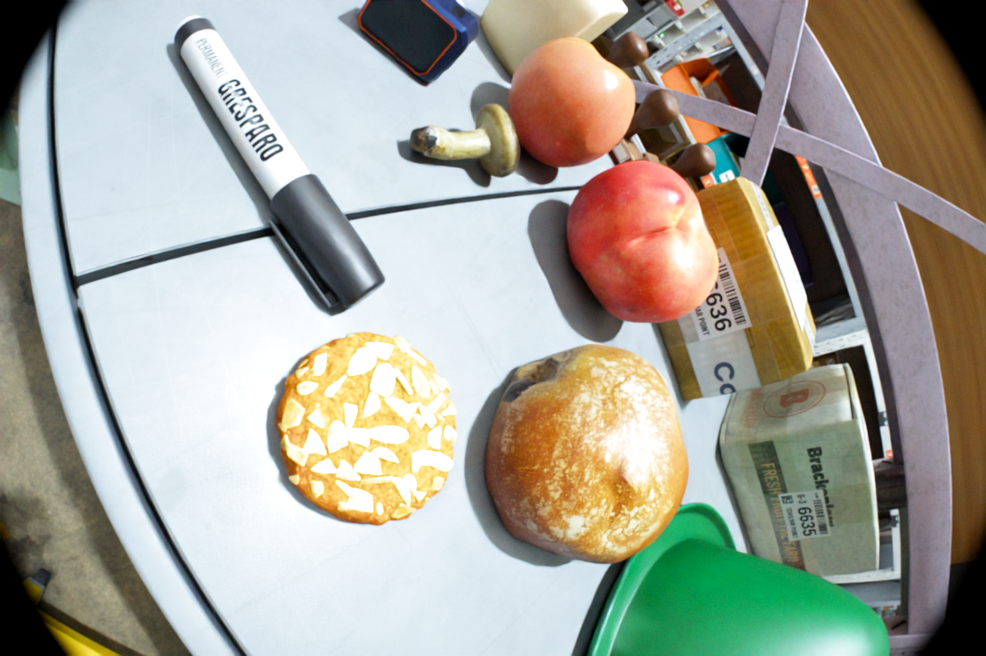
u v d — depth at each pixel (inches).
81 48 3.54
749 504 12.68
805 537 11.50
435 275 6.91
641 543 5.79
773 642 5.86
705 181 69.67
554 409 5.73
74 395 3.10
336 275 5.02
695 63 67.51
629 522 5.42
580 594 6.96
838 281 73.34
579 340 9.10
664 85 68.91
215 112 4.69
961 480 13.93
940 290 13.52
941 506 11.87
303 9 6.49
